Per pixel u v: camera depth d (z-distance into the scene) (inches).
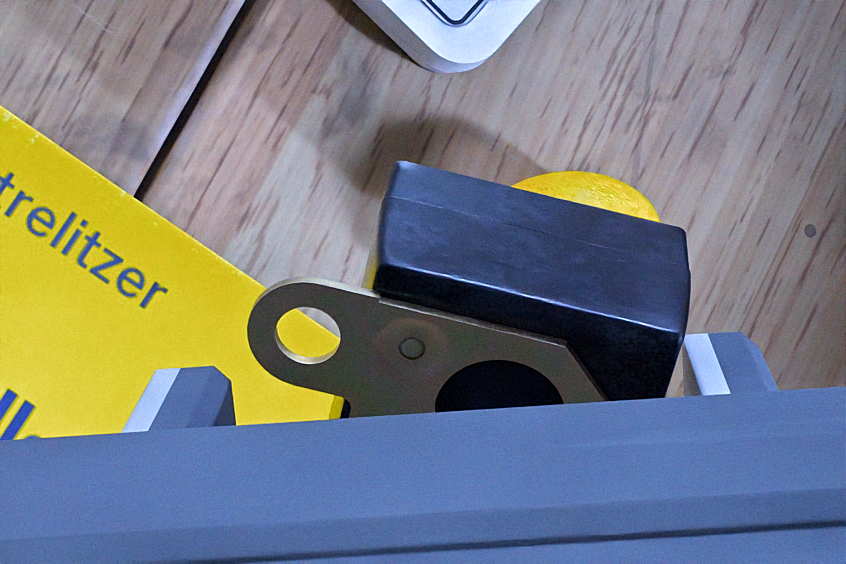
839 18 17.70
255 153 16.04
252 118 16.06
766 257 17.28
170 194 15.80
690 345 10.40
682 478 7.49
